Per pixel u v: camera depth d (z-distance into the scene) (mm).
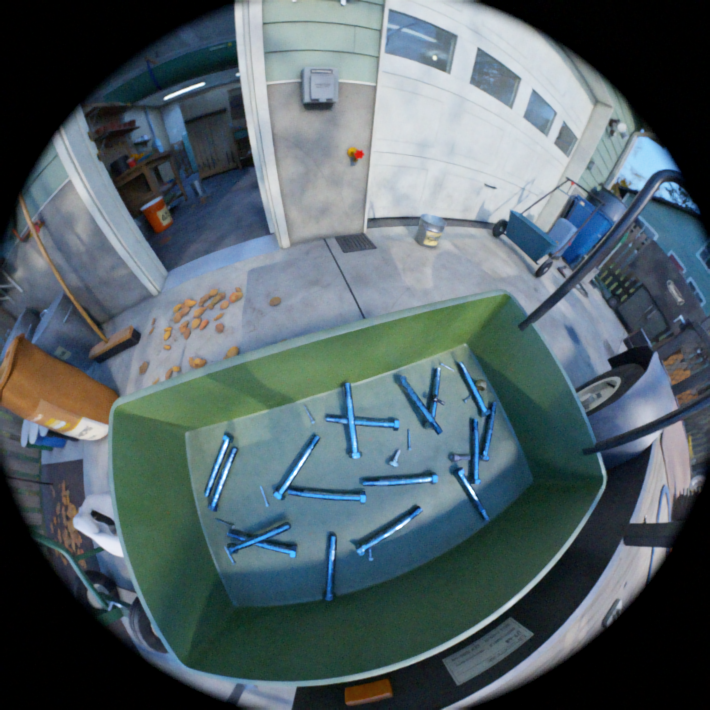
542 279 1238
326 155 717
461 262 1158
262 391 320
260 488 317
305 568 243
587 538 119
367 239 1182
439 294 978
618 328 1148
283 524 266
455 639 68
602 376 448
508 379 389
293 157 676
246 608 166
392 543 278
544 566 105
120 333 653
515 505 287
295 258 1061
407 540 281
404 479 330
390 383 441
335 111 516
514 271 1211
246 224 1305
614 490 150
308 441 372
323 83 349
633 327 1016
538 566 112
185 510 238
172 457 277
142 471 190
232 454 330
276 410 397
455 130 765
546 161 917
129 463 170
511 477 335
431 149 902
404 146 868
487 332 424
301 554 258
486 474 343
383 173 1029
